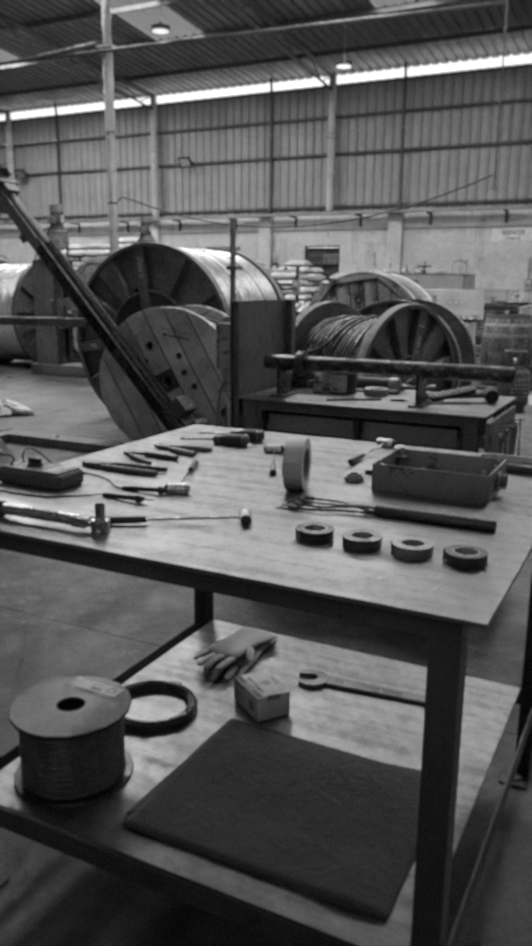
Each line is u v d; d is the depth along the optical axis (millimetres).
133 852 1464
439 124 16121
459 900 1689
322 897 1359
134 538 1336
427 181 16452
